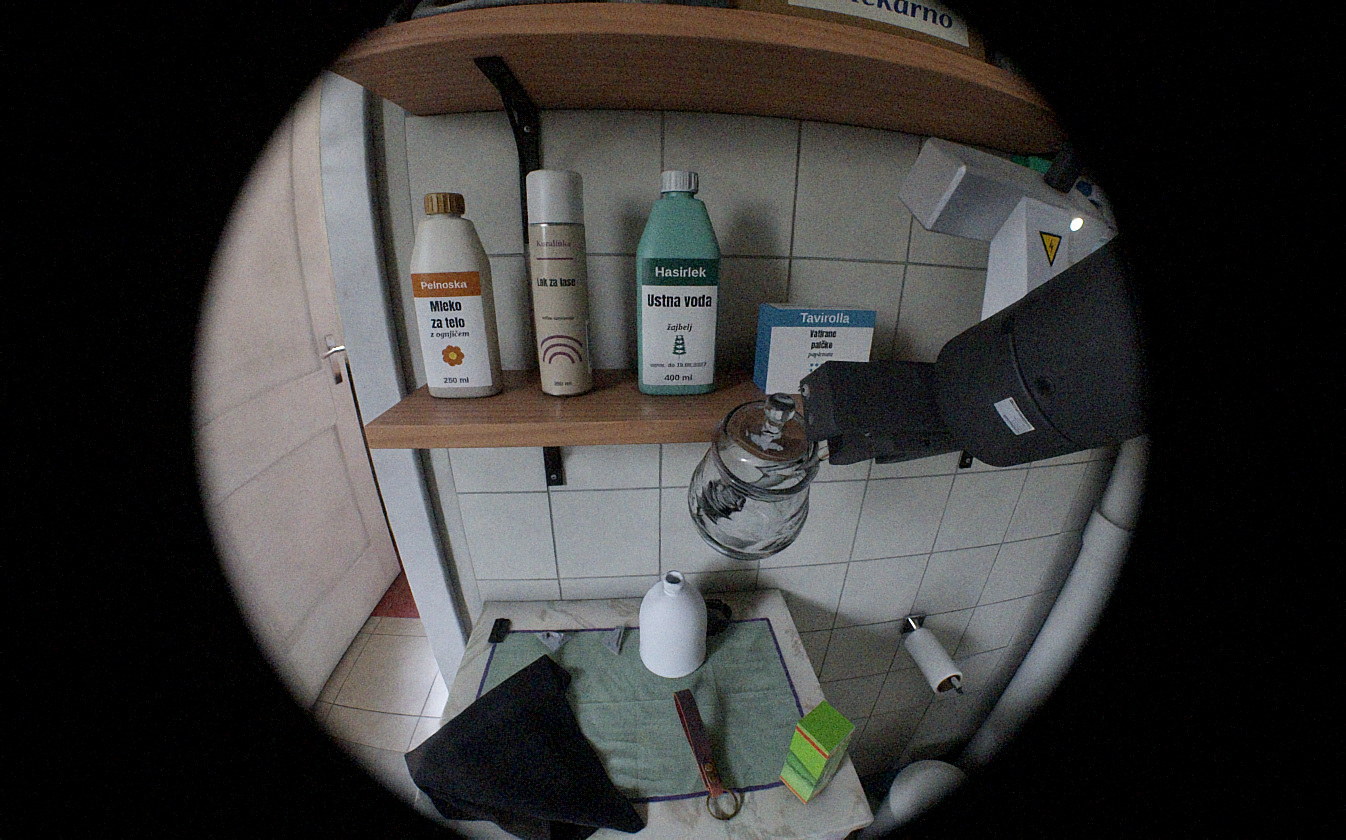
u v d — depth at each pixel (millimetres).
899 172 453
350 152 383
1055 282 113
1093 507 641
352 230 410
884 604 686
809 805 352
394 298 456
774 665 513
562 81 331
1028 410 120
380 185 414
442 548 571
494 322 391
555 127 411
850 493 597
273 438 1108
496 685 475
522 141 407
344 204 400
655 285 370
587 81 333
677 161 433
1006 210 132
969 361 140
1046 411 114
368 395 473
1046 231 130
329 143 377
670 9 248
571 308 371
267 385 1094
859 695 774
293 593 1138
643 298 376
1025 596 732
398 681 1277
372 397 474
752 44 263
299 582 1173
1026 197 127
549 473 538
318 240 1275
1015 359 121
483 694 462
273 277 1092
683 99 379
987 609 727
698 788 374
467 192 423
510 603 604
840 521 613
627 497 567
